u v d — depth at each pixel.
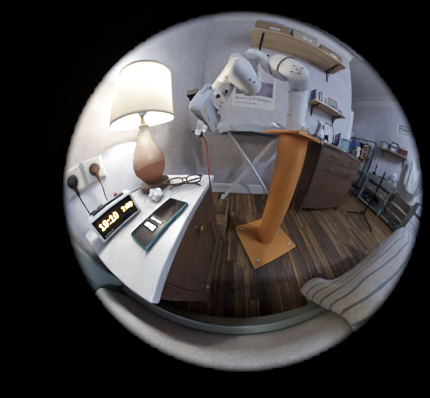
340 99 0.602
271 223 0.587
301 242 0.733
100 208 0.067
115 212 0.102
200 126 0.237
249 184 1.370
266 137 1.038
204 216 0.349
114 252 0.064
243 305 0.333
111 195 0.160
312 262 0.549
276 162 0.444
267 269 0.549
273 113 0.880
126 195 0.135
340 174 0.797
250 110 0.870
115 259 0.056
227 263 0.580
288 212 1.102
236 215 1.026
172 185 0.294
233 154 1.147
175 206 0.203
